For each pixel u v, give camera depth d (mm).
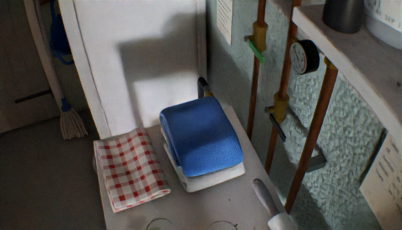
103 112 1589
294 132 888
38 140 2134
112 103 1563
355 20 301
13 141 2130
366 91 266
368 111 559
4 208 1749
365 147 590
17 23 1664
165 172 892
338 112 662
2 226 1655
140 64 1461
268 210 776
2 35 1666
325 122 723
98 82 1453
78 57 1328
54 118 2274
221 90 1508
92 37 1287
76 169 1971
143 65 1470
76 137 2147
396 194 502
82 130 2135
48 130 2196
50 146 2098
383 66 277
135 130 951
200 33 1424
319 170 794
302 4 682
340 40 304
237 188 853
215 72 1529
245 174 882
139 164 884
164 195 844
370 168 576
